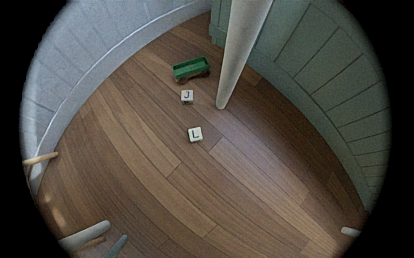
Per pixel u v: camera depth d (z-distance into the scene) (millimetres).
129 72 521
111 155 424
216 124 466
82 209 349
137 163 422
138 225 361
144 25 471
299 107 482
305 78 338
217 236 363
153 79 510
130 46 501
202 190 407
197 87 503
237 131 462
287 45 304
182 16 580
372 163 228
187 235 361
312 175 421
